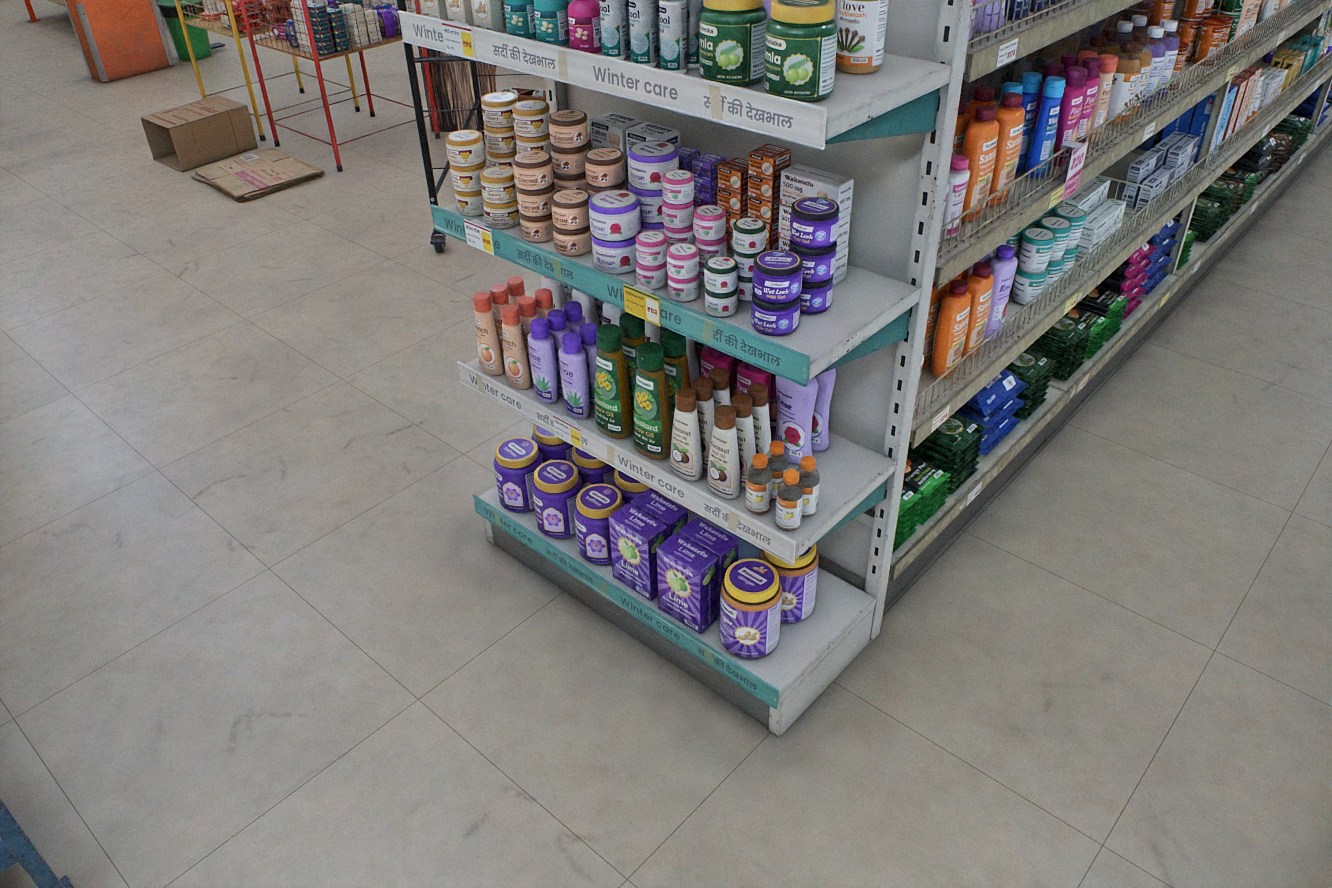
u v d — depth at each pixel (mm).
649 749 1924
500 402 2085
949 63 1415
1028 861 1713
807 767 1882
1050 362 2468
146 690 2066
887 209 1636
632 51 1418
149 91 5657
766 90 1299
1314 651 2077
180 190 4374
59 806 1840
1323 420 2758
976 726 1949
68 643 2178
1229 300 3337
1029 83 1901
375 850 1759
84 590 2315
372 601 2269
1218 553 2331
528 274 3603
